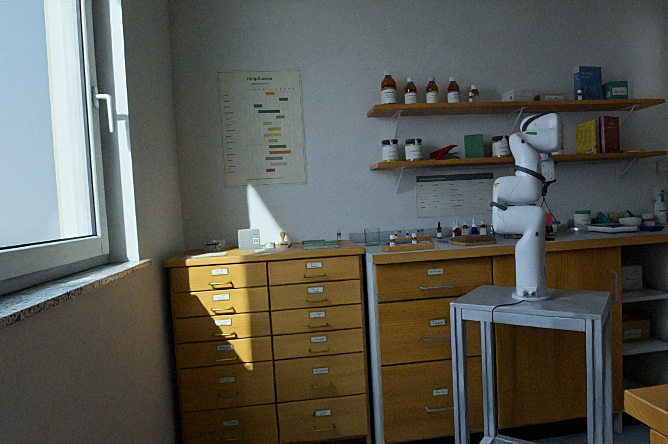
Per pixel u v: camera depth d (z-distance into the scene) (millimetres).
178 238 2149
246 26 2261
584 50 2497
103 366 1190
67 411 980
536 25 2455
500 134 2454
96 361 1149
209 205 2274
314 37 2306
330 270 1879
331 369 1896
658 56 2557
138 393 1447
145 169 1684
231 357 1841
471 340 1853
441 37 2390
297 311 1868
